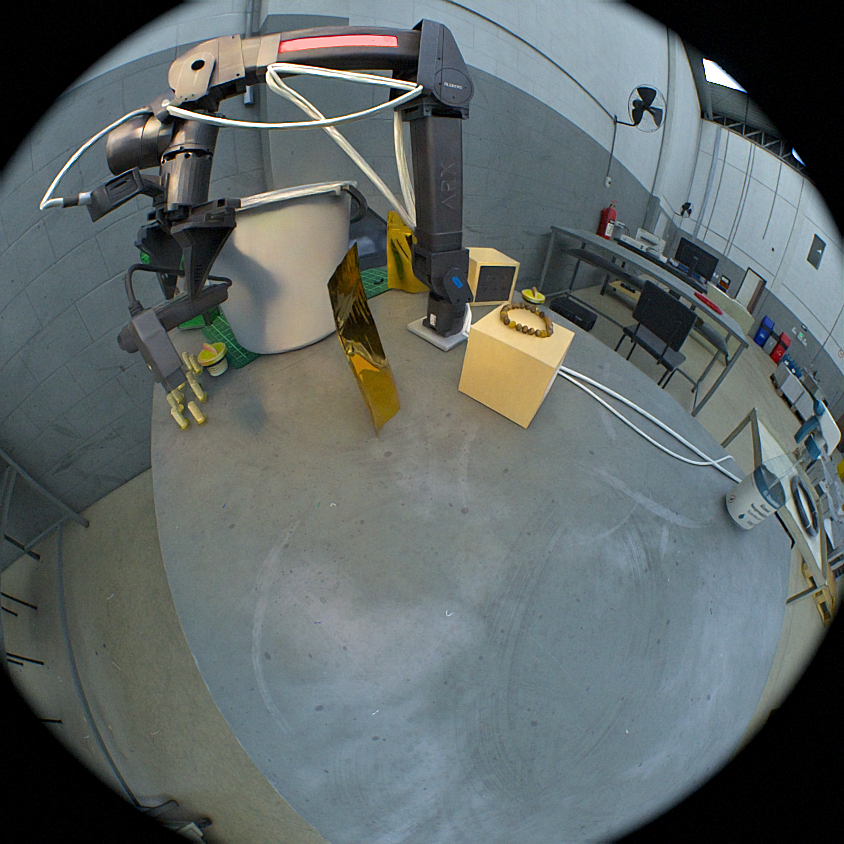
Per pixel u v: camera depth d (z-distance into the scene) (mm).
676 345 1067
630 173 1896
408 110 198
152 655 566
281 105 469
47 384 533
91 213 85
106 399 816
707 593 162
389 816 61
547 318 313
